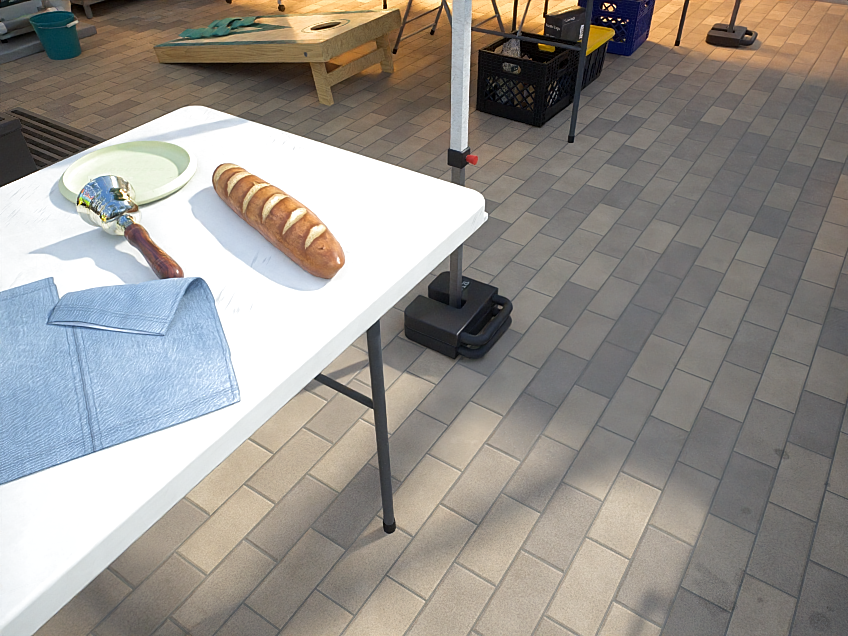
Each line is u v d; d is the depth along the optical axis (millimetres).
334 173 1080
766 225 2297
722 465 1530
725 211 2370
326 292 841
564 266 2130
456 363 1798
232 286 853
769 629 1244
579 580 1322
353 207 998
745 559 1352
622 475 1512
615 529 1408
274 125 2975
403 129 2925
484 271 2115
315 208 998
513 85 3016
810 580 1316
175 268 840
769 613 1267
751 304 1972
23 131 2510
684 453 1557
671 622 1256
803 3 4287
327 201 1013
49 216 990
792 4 4273
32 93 3299
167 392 708
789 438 1587
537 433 1609
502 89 2919
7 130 2128
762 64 3469
